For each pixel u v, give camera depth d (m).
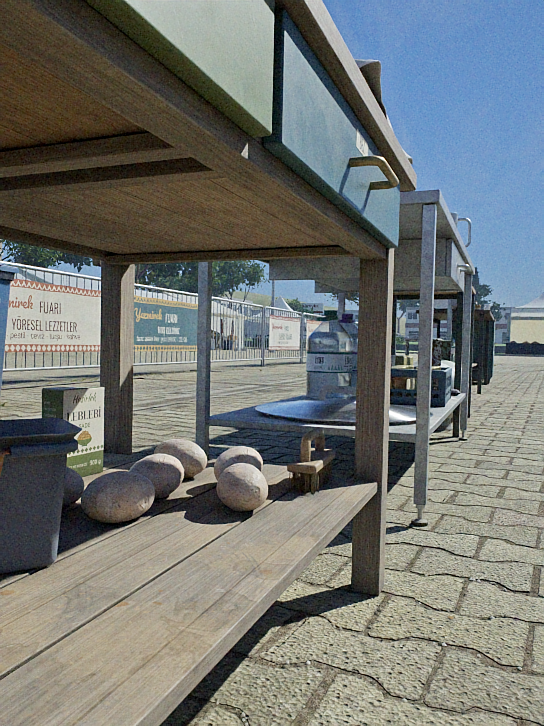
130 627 0.487
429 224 1.423
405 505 1.640
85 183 0.586
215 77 0.386
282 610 0.976
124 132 0.489
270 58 0.469
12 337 5.372
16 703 0.383
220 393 5.117
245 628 0.516
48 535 0.604
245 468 0.819
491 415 3.883
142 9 0.309
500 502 1.689
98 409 1.039
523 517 1.546
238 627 0.502
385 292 1.017
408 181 1.022
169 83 0.371
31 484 0.589
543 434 3.054
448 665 0.819
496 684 0.775
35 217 0.842
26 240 1.001
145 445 2.491
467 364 2.779
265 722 0.687
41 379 6.321
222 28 0.392
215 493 0.924
